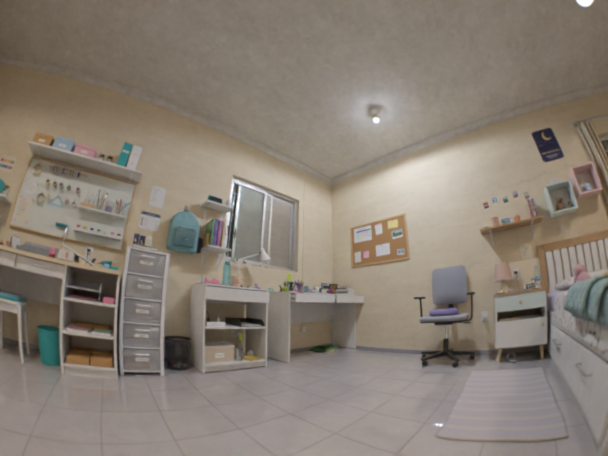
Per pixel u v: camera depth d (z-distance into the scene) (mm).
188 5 1108
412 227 2842
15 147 923
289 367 2101
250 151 2943
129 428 636
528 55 1176
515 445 459
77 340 1194
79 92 1393
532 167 1798
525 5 717
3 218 868
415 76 1858
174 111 2218
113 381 1055
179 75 1806
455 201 2471
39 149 1068
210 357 1791
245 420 967
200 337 1766
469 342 2059
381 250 3100
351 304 3263
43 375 690
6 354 603
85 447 385
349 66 1845
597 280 468
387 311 2873
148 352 1686
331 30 1477
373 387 1484
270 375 1807
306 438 828
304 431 894
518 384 968
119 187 1735
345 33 1497
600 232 1147
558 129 1523
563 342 820
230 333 2331
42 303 1097
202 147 2451
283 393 1401
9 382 404
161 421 785
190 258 2186
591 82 967
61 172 1313
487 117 2160
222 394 1281
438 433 728
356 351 2878
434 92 2010
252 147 2976
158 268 1825
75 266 1051
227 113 2440
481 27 1131
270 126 2710
